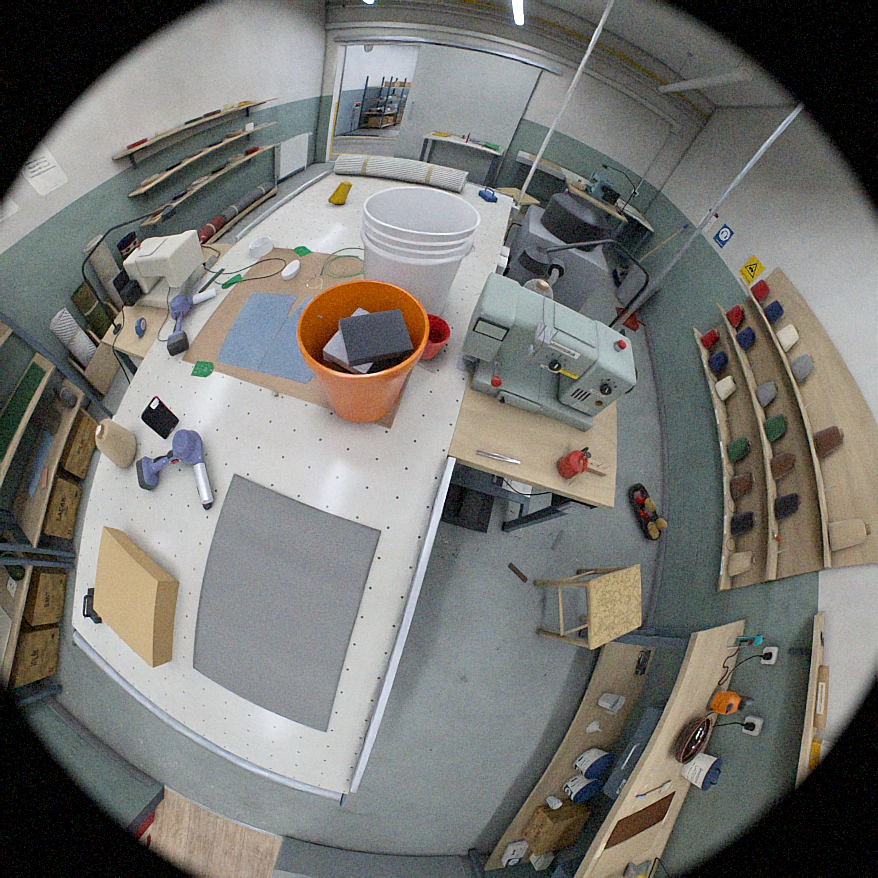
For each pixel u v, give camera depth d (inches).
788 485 28.44
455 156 106.13
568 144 81.65
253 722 17.21
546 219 50.05
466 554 60.07
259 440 28.97
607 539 66.93
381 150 131.63
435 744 42.45
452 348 37.33
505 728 46.06
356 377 21.27
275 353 32.48
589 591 42.05
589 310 95.93
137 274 24.58
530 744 44.21
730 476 46.38
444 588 56.88
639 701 43.71
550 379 36.24
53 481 27.57
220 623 21.22
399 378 25.02
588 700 43.35
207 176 52.11
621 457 76.07
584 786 26.95
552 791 30.51
